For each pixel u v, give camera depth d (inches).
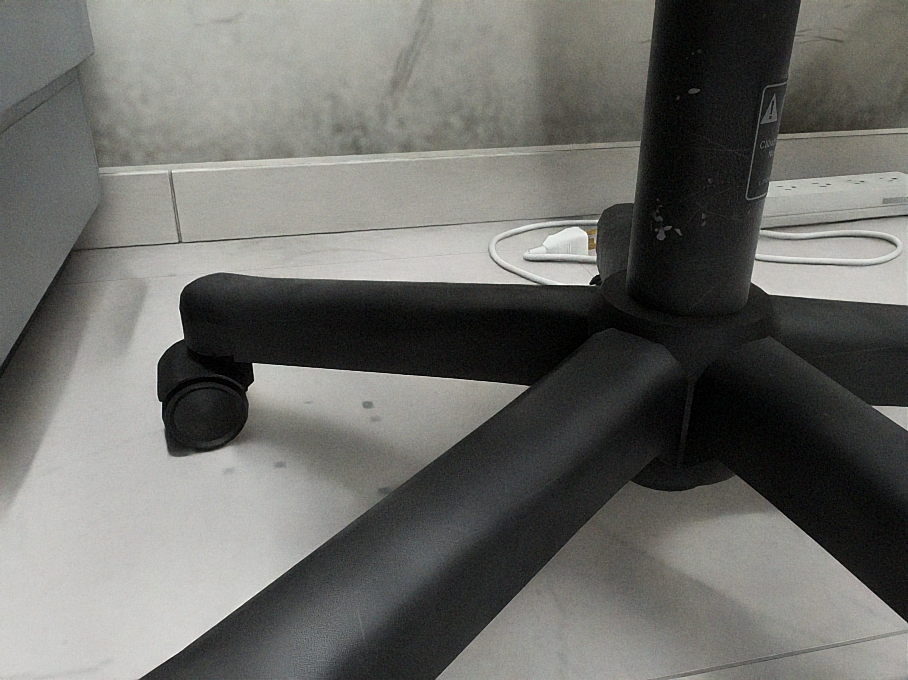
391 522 9.82
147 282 28.51
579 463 10.97
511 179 34.16
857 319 14.03
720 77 11.16
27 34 19.72
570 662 13.35
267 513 16.86
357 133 32.24
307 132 31.79
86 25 26.56
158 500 17.25
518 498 10.24
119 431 19.71
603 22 32.50
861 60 35.76
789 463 11.30
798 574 15.24
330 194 32.72
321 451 18.94
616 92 33.89
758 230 12.60
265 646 8.46
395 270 29.62
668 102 11.70
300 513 16.86
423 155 33.23
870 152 37.52
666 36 11.45
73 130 26.35
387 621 8.84
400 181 33.13
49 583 14.99
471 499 10.05
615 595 14.74
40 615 14.27
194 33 29.37
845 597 14.70
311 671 8.30
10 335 18.51
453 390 21.57
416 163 32.95
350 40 30.66
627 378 11.93
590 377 11.93
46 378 22.13
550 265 30.12
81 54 25.40
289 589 9.11
